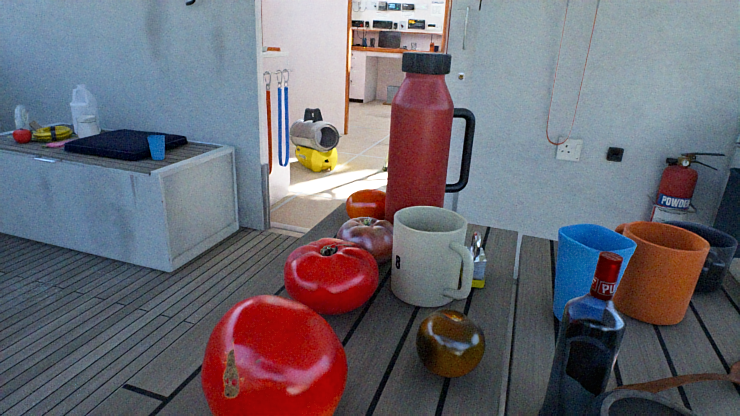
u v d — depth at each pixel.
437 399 0.395
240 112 2.317
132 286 1.918
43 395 1.349
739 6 1.574
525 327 0.499
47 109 2.721
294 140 3.725
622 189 1.870
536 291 0.571
